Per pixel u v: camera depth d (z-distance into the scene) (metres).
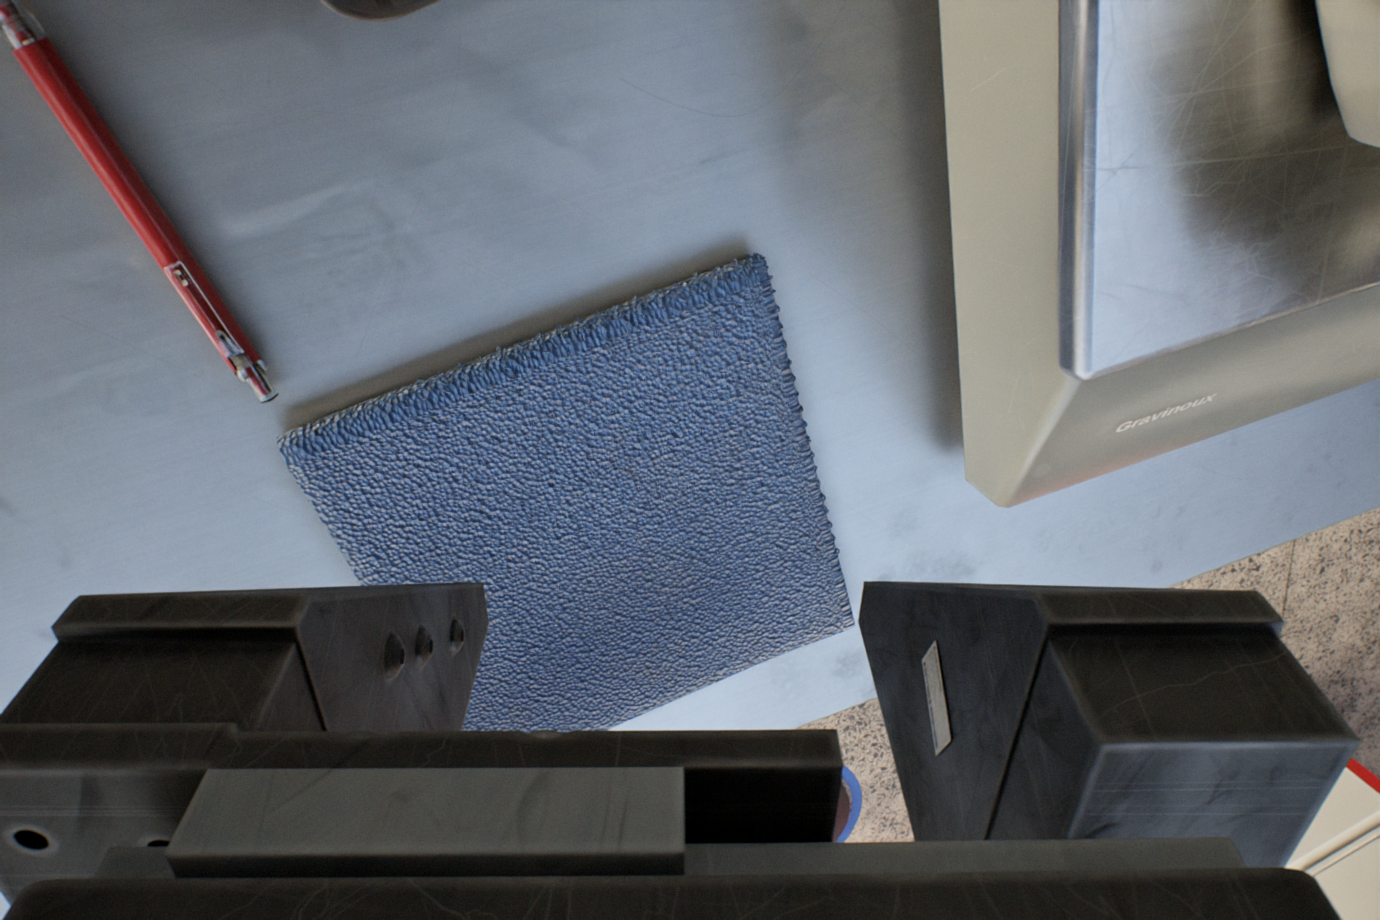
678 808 0.073
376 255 0.302
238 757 0.077
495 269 0.315
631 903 0.066
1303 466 0.477
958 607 0.124
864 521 0.409
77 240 0.275
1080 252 0.258
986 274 0.326
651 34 0.296
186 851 0.069
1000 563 0.444
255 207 0.285
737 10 0.301
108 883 0.067
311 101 0.277
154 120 0.267
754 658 0.410
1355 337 0.355
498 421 0.325
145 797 0.078
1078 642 0.095
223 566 0.332
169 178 0.275
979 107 0.298
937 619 0.134
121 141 0.267
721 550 0.381
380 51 0.276
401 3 0.251
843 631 0.415
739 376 0.346
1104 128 0.241
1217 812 0.090
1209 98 0.246
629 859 0.071
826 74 0.318
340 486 0.318
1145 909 0.067
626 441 0.346
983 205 0.314
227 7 0.260
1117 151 0.245
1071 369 0.278
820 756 0.078
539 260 0.318
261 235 0.289
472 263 0.312
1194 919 0.066
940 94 0.333
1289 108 0.255
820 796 0.079
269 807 0.073
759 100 0.316
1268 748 0.085
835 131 0.328
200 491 0.318
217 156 0.276
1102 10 0.226
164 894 0.066
